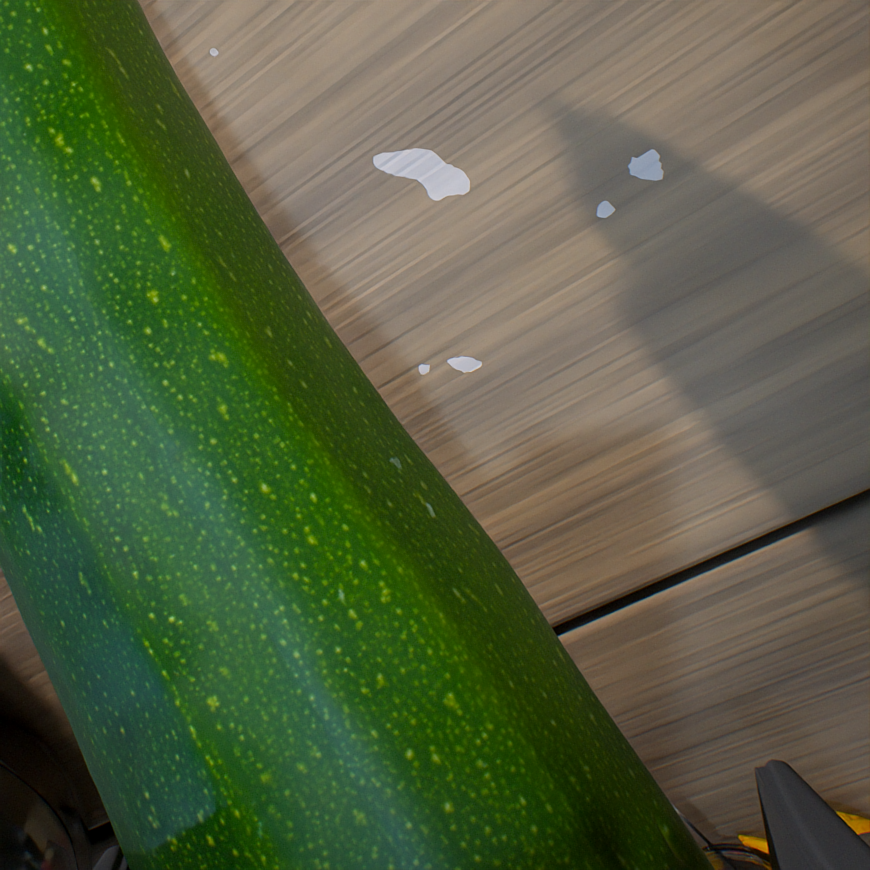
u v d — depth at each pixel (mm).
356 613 126
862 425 209
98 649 132
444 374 222
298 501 130
